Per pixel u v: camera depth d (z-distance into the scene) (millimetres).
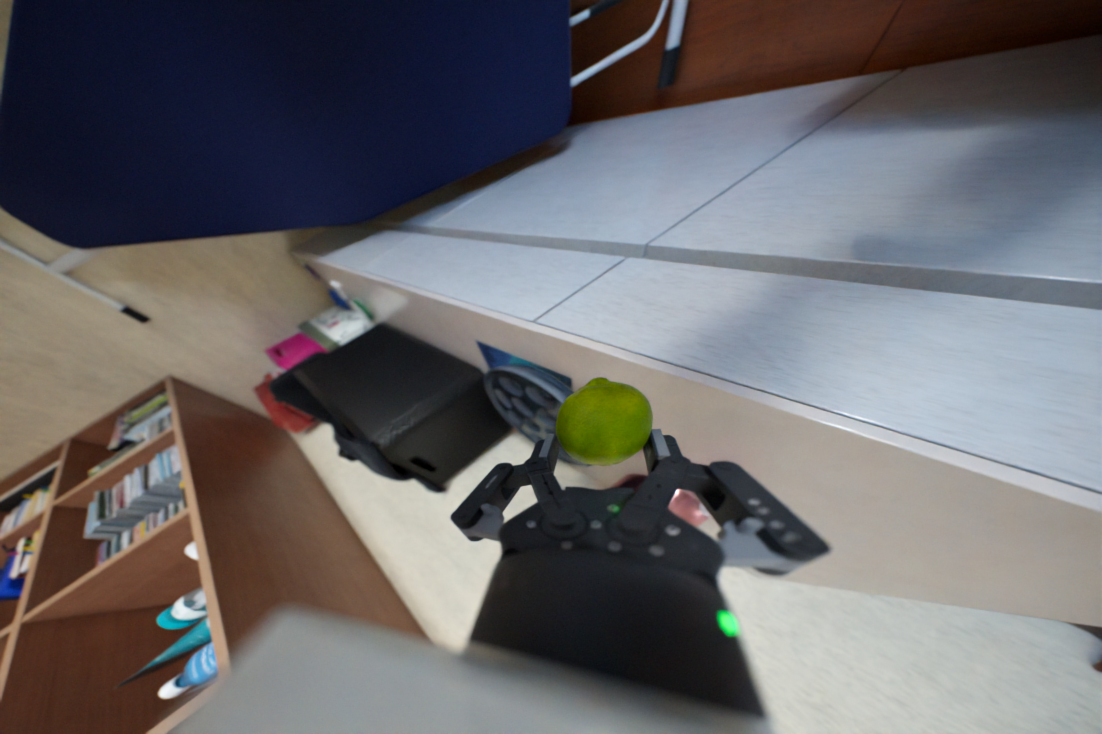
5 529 627
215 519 444
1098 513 116
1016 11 284
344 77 385
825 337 186
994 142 230
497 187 512
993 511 141
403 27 358
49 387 671
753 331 204
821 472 191
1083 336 146
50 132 386
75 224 475
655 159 388
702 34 408
